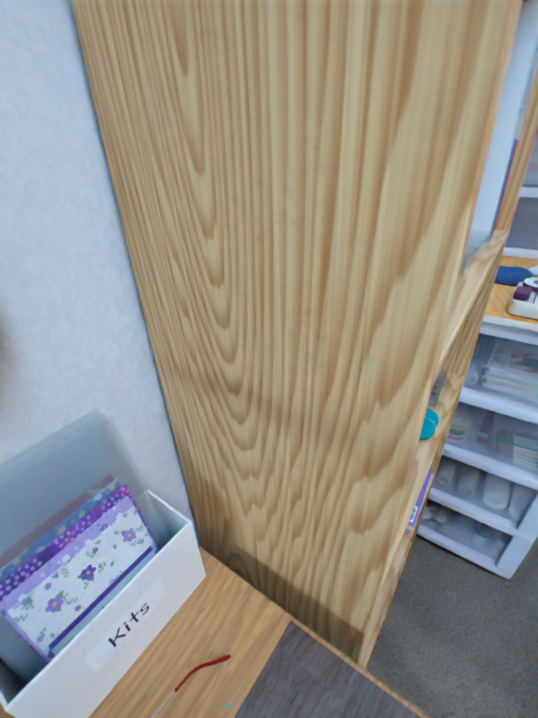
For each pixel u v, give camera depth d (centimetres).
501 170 48.0
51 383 32.3
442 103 14.7
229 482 42.3
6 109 24.1
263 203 22.2
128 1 21.3
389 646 97.4
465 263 43.5
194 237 27.2
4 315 27.6
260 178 21.5
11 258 26.9
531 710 83.5
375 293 20.4
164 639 38.8
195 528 59.1
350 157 17.9
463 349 77.7
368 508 29.3
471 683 89.1
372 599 35.3
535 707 83.9
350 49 15.7
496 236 58.6
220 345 31.3
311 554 38.5
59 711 29.6
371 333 21.8
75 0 23.6
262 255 24.1
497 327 77.3
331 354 24.4
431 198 16.6
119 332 36.8
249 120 20.2
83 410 35.8
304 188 20.1
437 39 13.8
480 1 12.6
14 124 24.7
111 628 32.4
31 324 29.5
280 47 17.4
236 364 31.2
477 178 15.2
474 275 40.7
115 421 39.5
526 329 72.6
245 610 41.1
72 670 29.7
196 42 19.9
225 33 18.7
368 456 26.7
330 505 32.3
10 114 24.3
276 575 46.5
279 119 19.2
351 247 20.1
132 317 37.6
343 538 33.5
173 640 38.7
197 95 21.5
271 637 38.6
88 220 31.0
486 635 98.2
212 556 47.1
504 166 47.6
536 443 91.4
